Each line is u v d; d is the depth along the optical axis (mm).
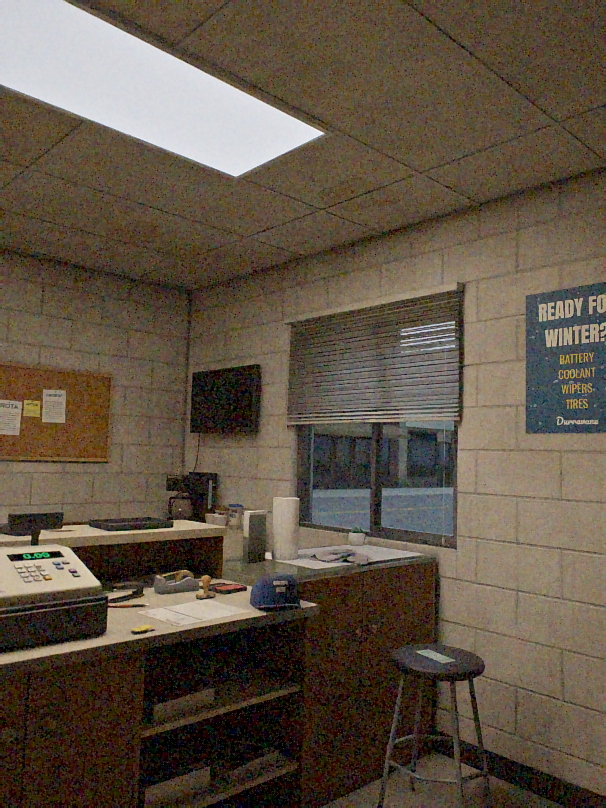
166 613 1977
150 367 4689
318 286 3910
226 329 4571
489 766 2849
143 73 2100
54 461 4184
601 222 2682
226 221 3447
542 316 2835
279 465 4041
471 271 3125
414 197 3060
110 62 2046
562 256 2794
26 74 2125
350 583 2701
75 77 2134
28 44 1967
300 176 2868
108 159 2756
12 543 2009
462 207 3163
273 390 4141
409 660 2432
